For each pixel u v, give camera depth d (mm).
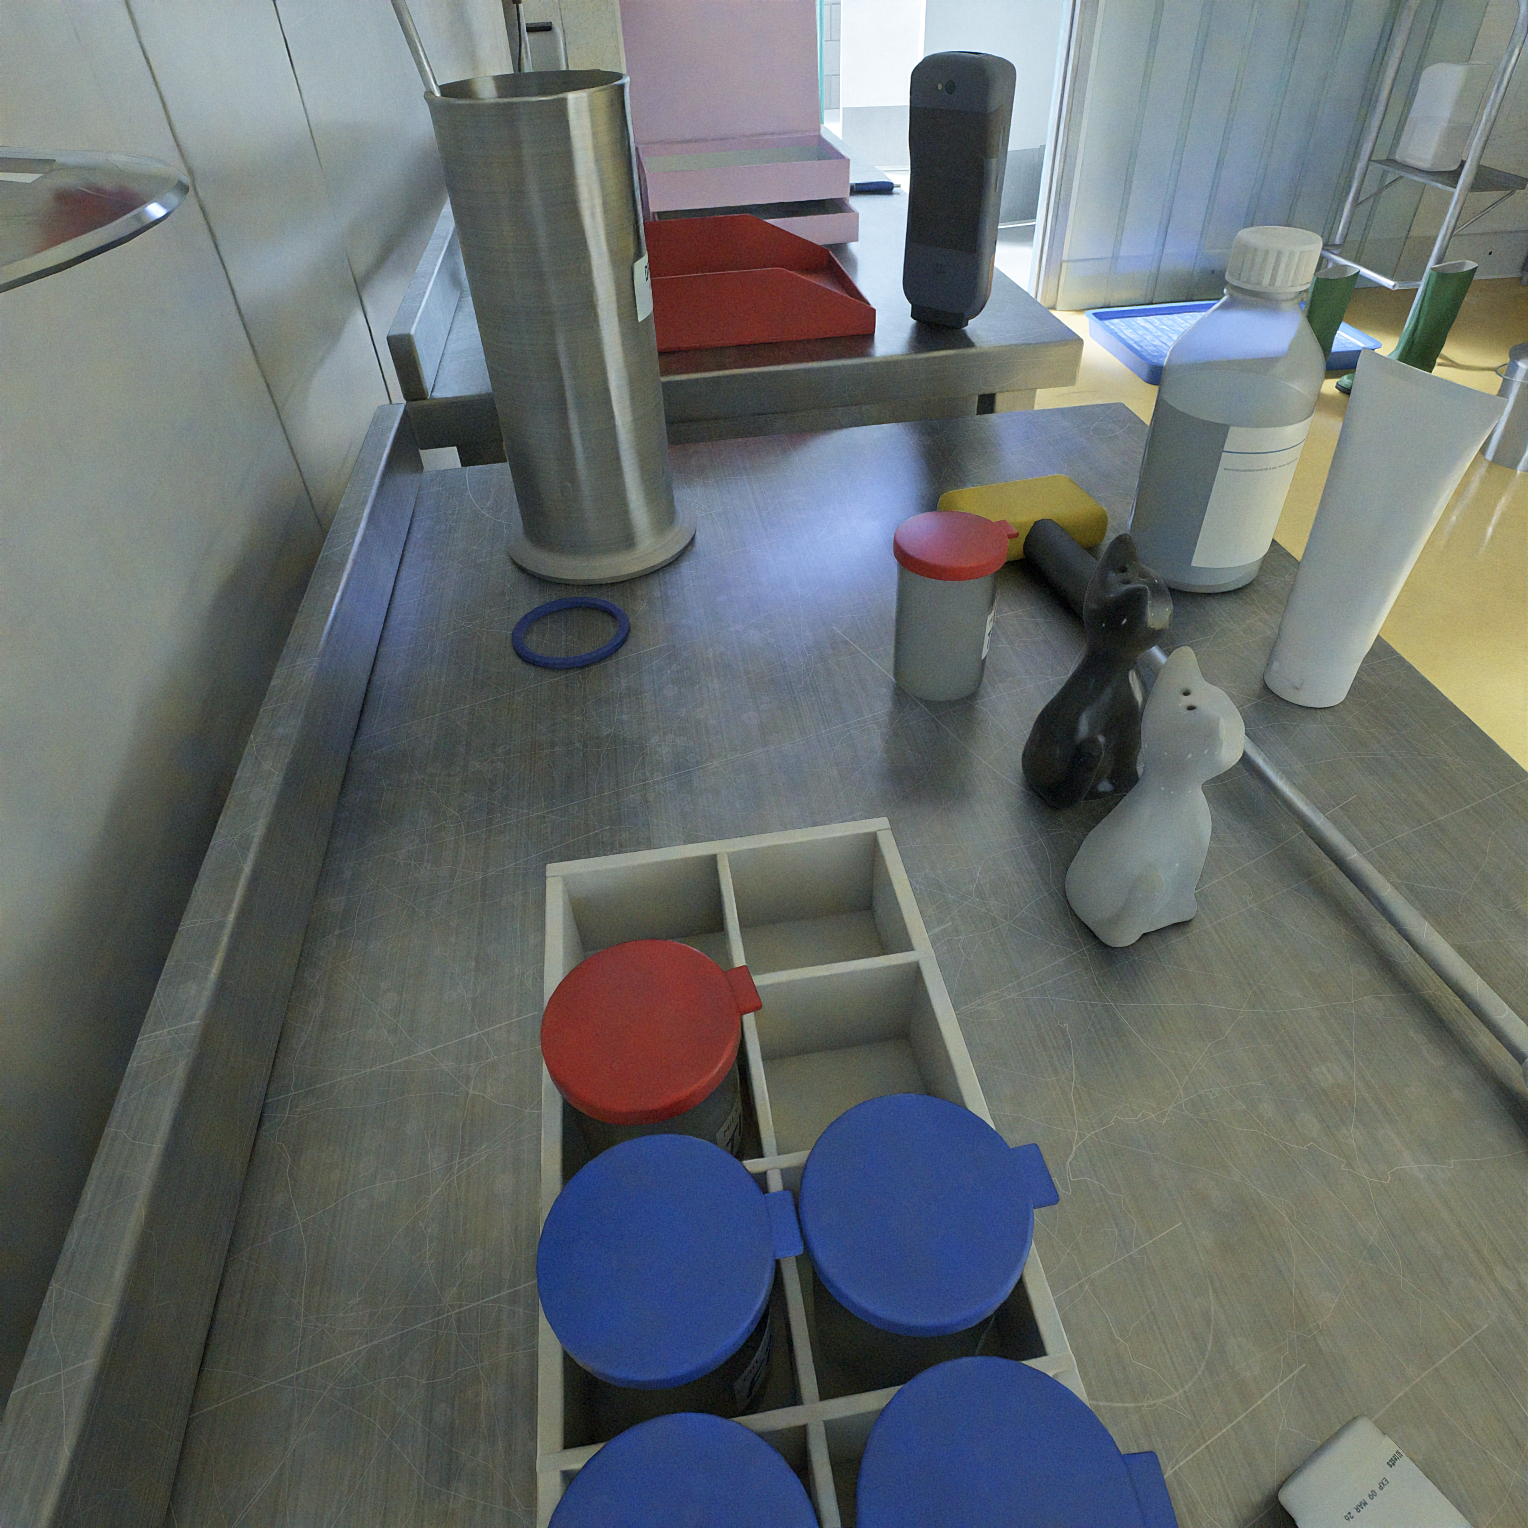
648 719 469
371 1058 336
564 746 457
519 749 456
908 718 463
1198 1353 259
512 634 521
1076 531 558
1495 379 3024
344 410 762
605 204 452
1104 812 412
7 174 362
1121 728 391
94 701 380
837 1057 325
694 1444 179
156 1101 271
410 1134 314
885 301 874
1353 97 3308
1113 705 384
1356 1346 258
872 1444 178
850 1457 236
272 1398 258
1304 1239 279
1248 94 3254
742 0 1050
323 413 710
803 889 356
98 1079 351
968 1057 274
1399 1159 296
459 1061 334
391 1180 303
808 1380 215
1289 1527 229
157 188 149
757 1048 278
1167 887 349
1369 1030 330
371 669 506
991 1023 338
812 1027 315
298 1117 320
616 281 475
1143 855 338
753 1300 198
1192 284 3649
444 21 1556
